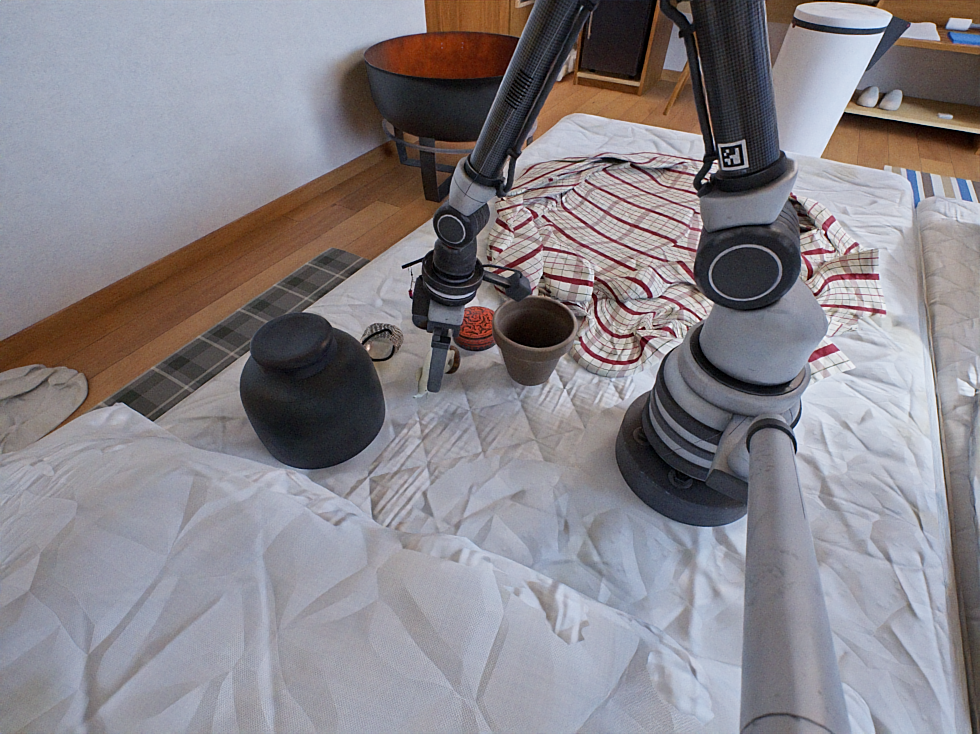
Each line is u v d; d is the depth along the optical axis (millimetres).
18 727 251
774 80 2036
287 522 327
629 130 1324
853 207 1033
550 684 263
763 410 413
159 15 1424
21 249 1347
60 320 1482
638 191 1081
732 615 459
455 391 659
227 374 676
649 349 702
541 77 342
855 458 577
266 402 501
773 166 316
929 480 555
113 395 1323
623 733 248
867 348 714
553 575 485
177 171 1631
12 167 1267
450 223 445
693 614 460
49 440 409
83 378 1340
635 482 537
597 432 612
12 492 347
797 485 242
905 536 504
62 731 250
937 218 1026
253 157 1854
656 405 498
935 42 2389
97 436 422
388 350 715
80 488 351
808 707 117
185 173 1656
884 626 443
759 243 335
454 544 320
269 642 278
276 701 258
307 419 507
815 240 878
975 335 754
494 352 714
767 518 206
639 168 1165
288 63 1836
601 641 281
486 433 609
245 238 1919
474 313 729
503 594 296
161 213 1636
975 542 513
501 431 611
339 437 542
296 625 284
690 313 759
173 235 1699
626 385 669
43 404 1285
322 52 1947
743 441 364
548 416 629
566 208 1022
